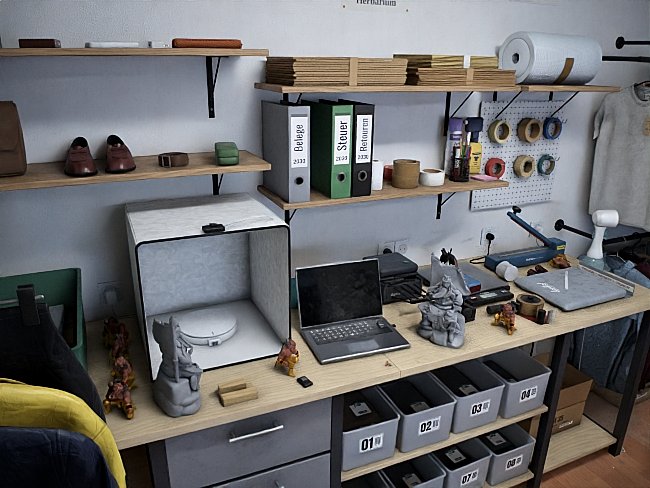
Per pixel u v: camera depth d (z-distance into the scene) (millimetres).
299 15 1863
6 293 1670
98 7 1599
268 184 1941
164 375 1409
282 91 1622
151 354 1680
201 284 1976
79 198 1753
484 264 2440
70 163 1481
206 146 1876
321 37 1922
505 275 2268
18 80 1572
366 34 1990
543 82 2186
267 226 1551
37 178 1452
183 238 1441
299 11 1859
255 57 1847
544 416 2116
